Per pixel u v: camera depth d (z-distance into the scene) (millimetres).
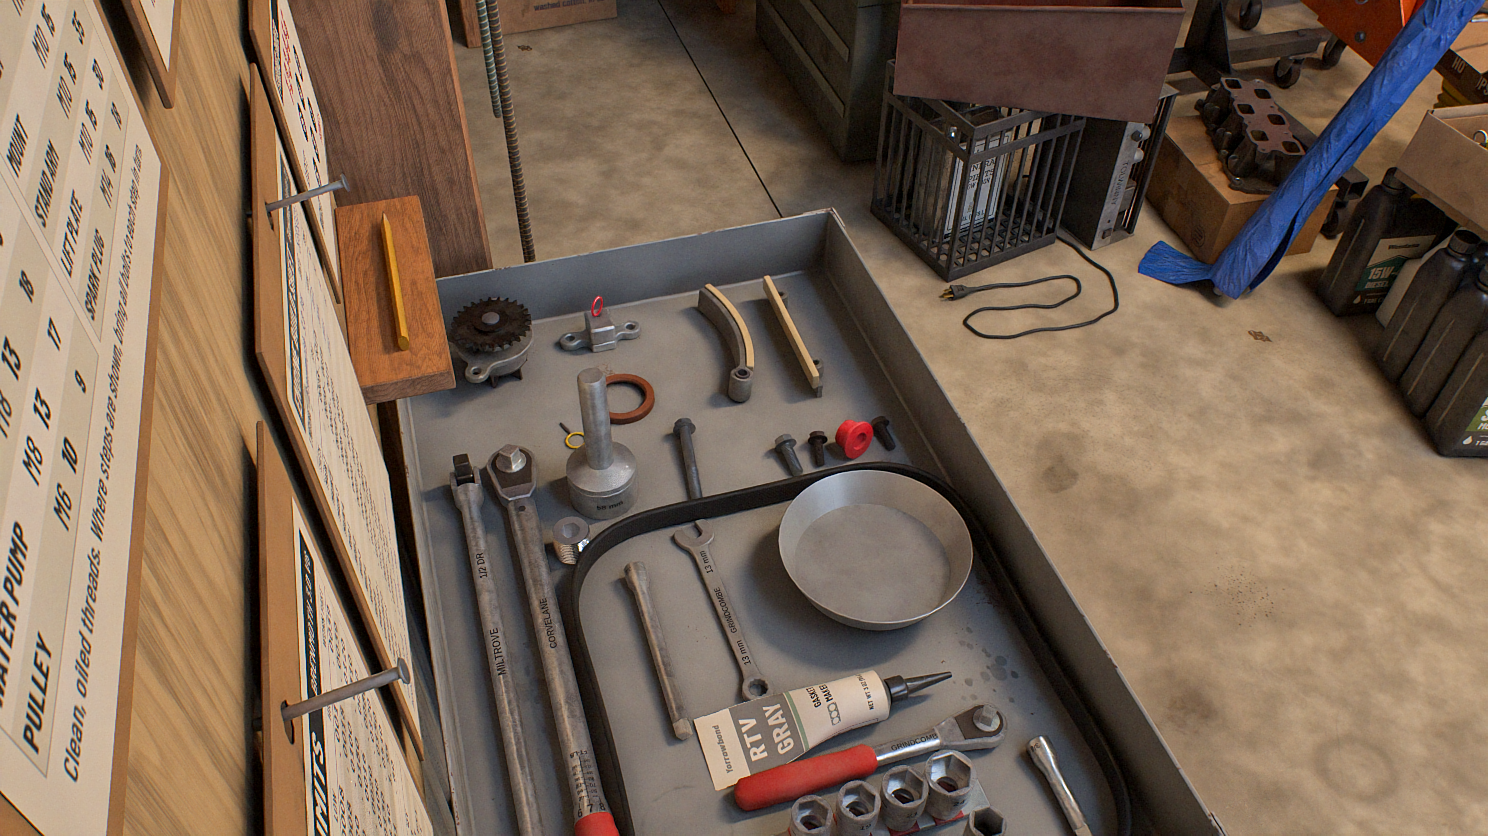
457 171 1023
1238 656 1798
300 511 437
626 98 2976
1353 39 2956
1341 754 1681
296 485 496
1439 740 1699
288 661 360
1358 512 2011
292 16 887
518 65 3091
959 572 877
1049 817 769
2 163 204
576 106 2945
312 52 911
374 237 926
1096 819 768
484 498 961
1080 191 2503
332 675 428
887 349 1063
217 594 329
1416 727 1714
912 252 2526
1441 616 1857
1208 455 2103
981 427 2147
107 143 274
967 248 2409
